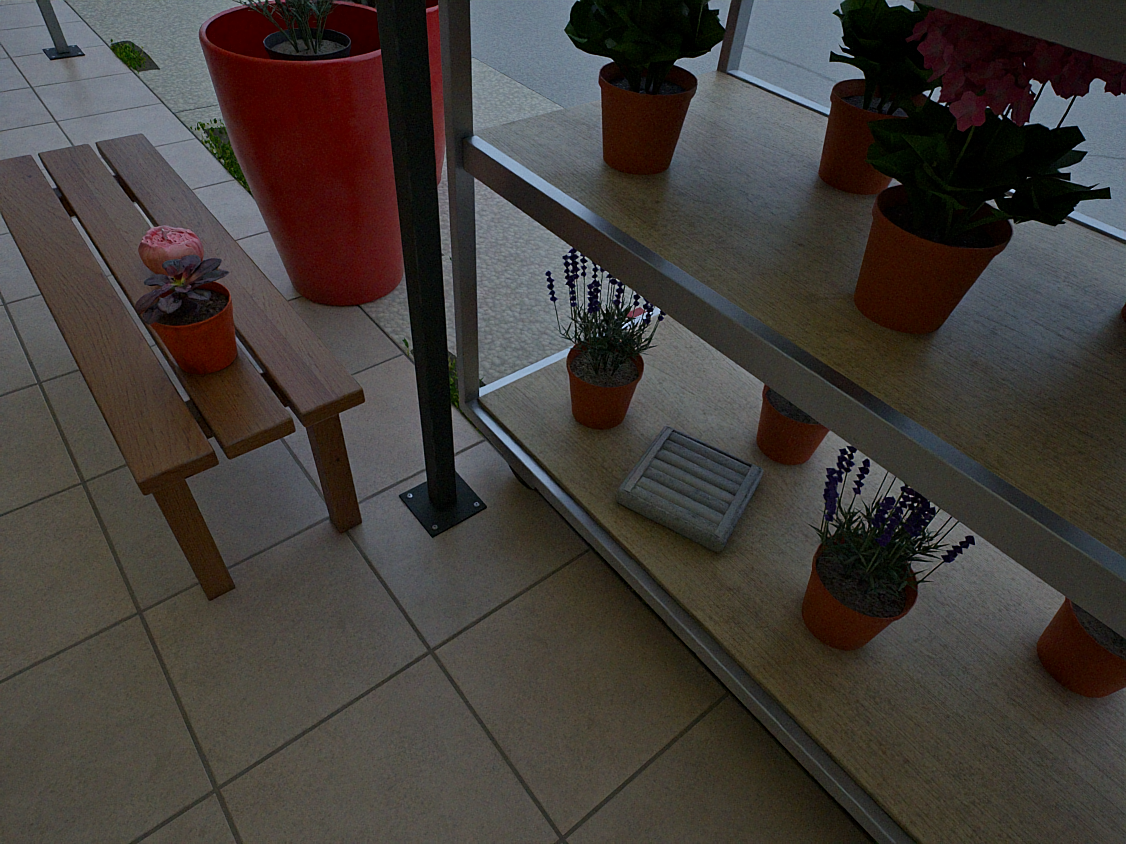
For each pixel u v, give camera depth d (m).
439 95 1.954
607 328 1.141
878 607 0.901
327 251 1.615
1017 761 0.870
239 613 1.159
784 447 1.166
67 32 2.948
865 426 0.617
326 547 1.258
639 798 0.998
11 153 2.195
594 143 0.962
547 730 1.056
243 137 1.438
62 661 1.085
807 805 1.006
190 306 0.898
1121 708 0.927
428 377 1.091
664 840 0.963
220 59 1.334
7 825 0.929
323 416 0.955
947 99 0.535
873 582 0.830
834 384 0.629
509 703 1.081
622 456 1.186
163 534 1.256
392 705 1.068
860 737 0.878
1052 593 1.047
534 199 0.866
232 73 1.339
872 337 0.689
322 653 1.119
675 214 0.837
